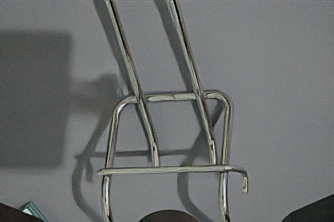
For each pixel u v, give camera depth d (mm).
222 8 426
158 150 464
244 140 454
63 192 497
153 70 450
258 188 463
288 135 446
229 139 430
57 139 483
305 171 452
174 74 448
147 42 444
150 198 483
